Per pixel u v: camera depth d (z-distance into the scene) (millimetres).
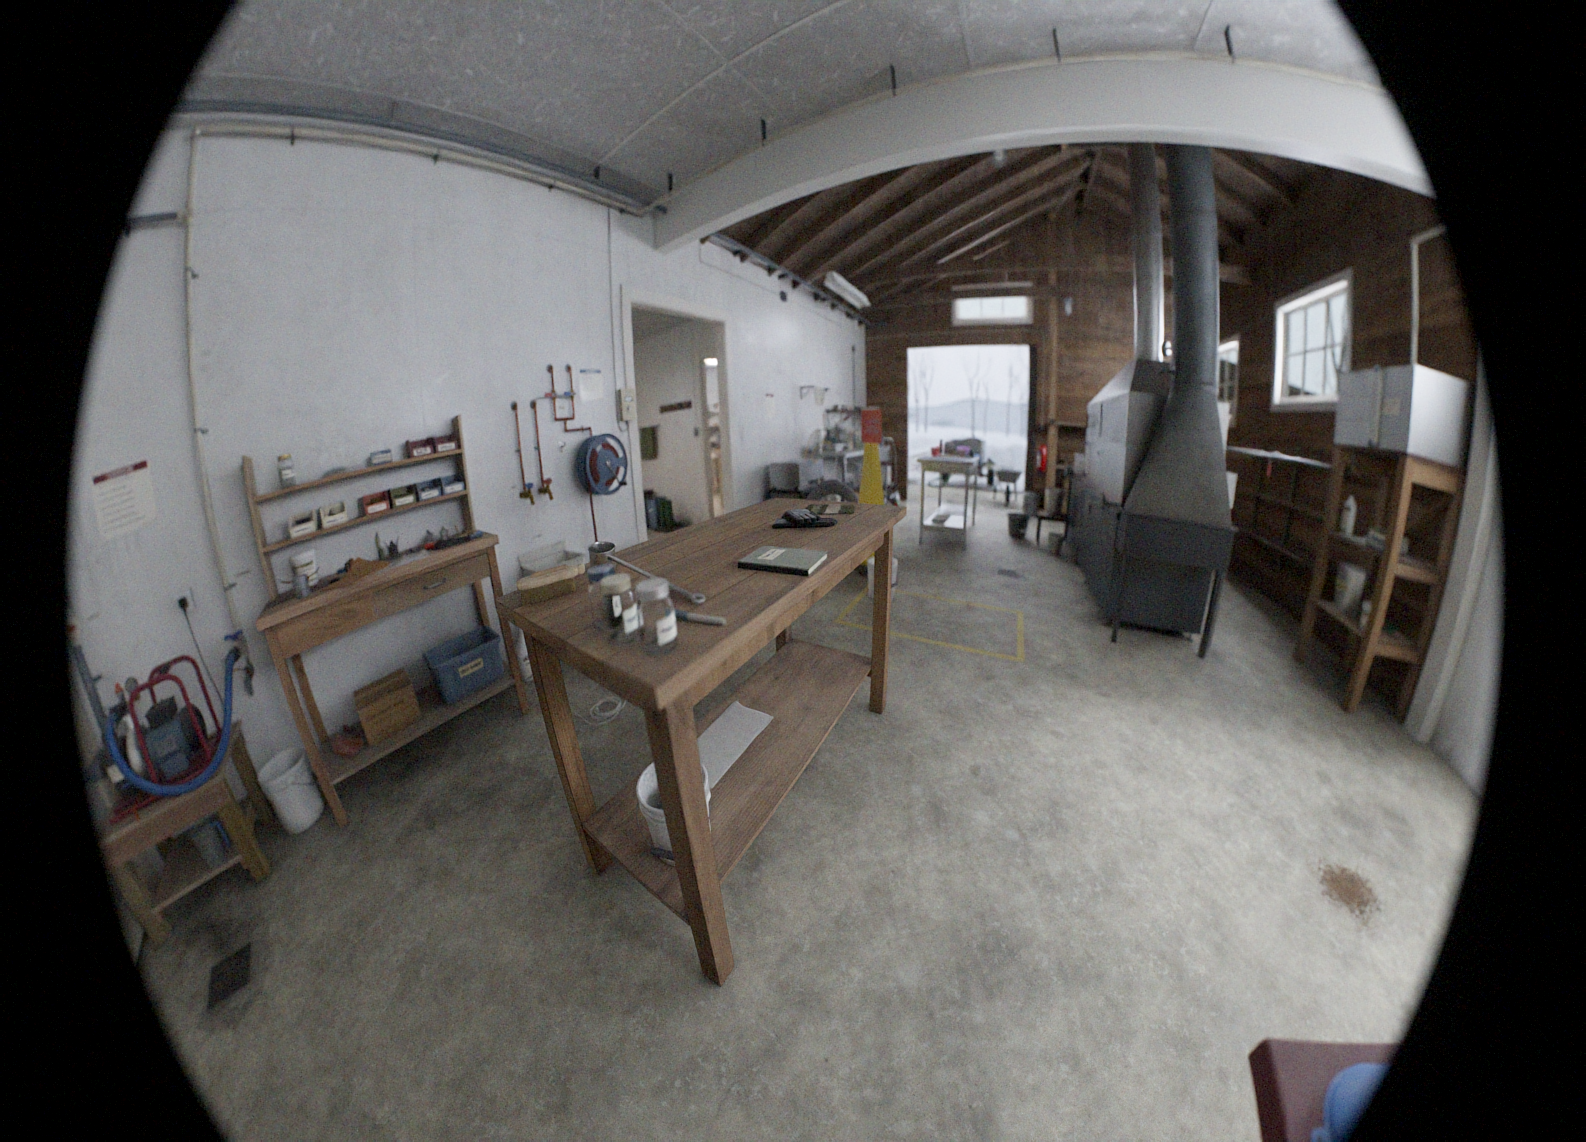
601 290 2606
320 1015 539
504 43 1069
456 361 1830
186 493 709
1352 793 789
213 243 608
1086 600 3004
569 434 2584
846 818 1432
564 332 2417
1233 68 771
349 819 1181
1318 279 1569
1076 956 832
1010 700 1963
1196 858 940
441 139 1335
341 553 1411
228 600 888
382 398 1504
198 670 717
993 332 5968
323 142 904
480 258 1817
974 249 5468
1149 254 2200
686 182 2395
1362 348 1220
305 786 1089
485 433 2061
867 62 1537
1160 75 1005
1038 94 1372
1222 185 2295
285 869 862
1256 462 2866
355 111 960
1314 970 453
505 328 2053
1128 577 2368
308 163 879
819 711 1654
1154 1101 460
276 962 579
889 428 7405
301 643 1017
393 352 1510
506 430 2178
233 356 816
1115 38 1001
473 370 1929
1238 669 1793
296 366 1091
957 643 2567
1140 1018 629
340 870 964
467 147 1557
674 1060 737
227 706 726
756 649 953
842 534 1372
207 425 761
